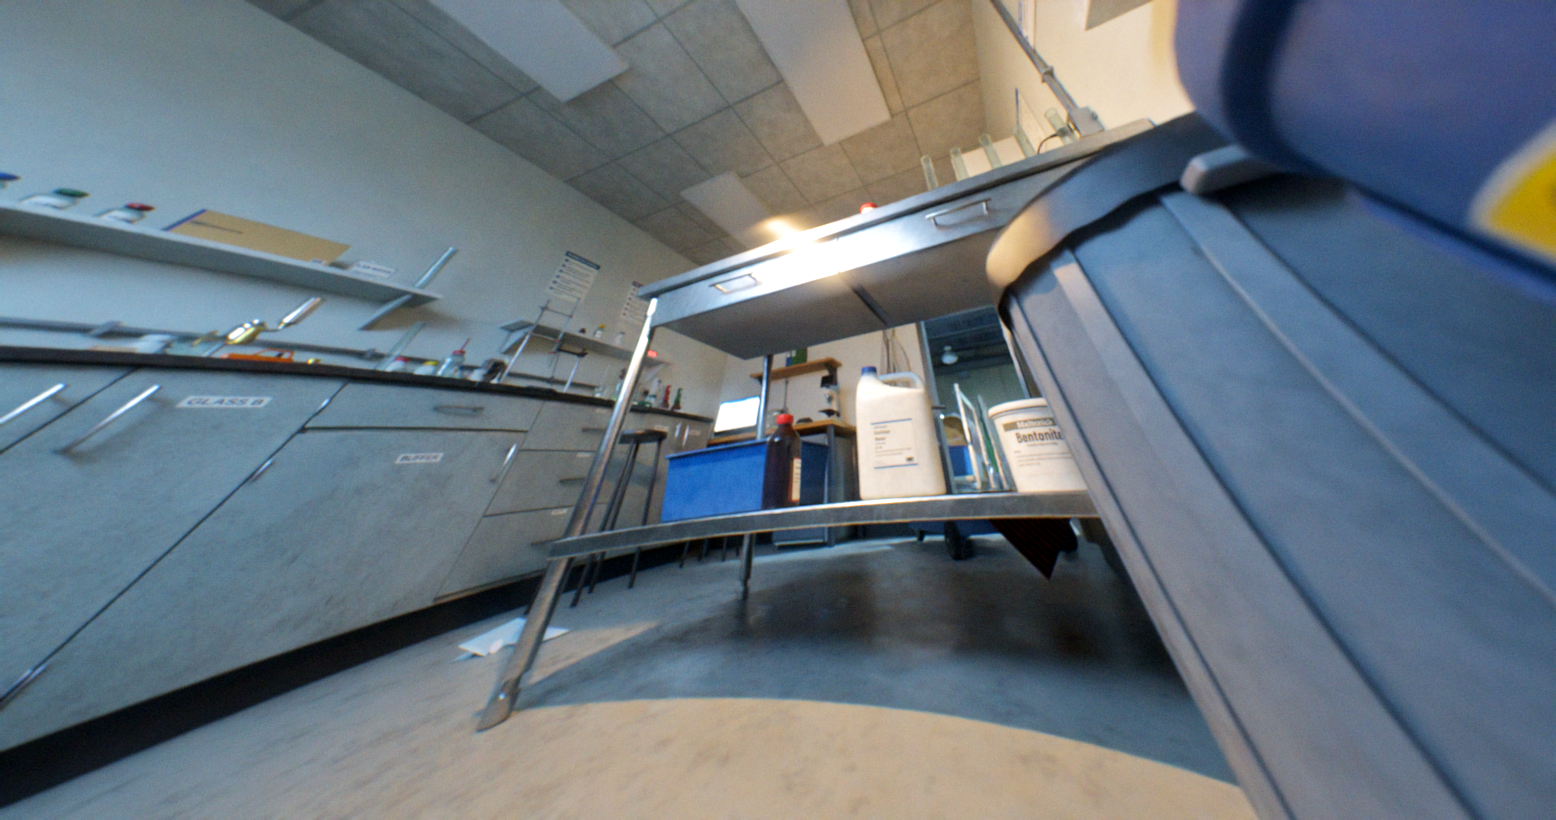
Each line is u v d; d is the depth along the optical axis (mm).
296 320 1730
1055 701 549
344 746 845
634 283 3442
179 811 821
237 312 1829
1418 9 87
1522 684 169
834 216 3712
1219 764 462
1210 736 504
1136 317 269
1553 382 184
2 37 1740
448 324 2292
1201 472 228
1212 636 233
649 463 2540
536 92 2489
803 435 3109
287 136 2070
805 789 427
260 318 1860
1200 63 131
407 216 2288
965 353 14855
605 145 2843
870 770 441
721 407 3722
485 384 1891
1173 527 244
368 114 2309
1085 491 528
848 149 3011
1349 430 199
